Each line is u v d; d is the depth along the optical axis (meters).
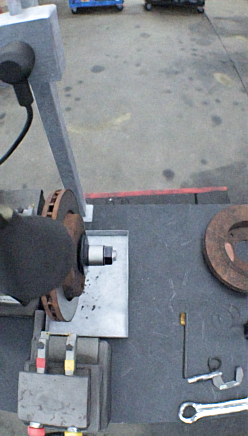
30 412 0.450
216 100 2.395
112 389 0.692
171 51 2.839
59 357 0.600
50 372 0.525
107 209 0.966
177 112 2.318
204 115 2.295
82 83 2.574
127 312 0.763
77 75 2.650
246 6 3.748
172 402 0.667
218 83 2.527
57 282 0.292
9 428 1.222
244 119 2.269
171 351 0.738
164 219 0.939
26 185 2.001
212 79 2.561
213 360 0.717
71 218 0.590
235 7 3.679
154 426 1.235
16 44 0.350
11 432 1.211
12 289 0.286
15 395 0.682
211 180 1.962
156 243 0.899
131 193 1.799
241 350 0.724
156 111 2.330
